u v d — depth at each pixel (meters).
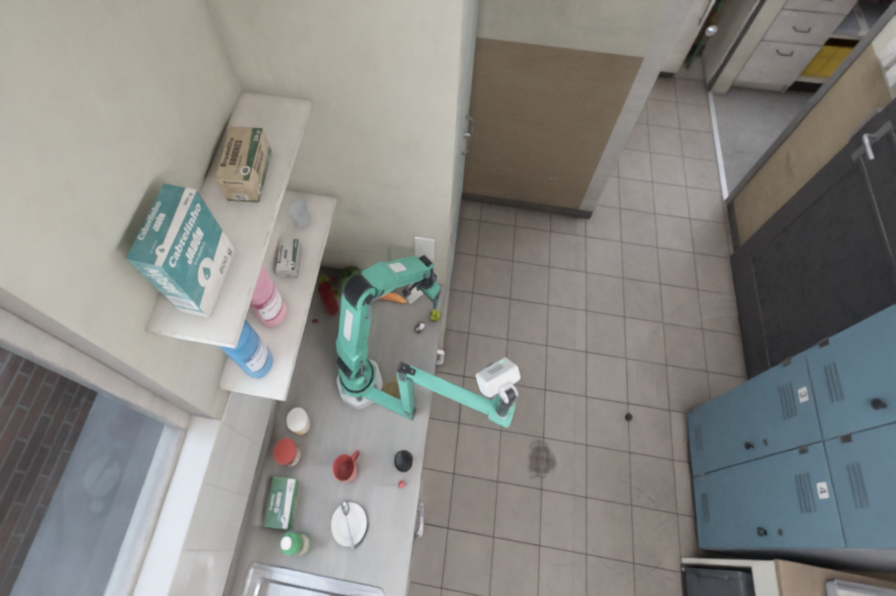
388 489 1.593
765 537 1.834
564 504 2.417
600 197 3.192
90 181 0.763
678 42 3.354
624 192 3.210
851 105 2.220
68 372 0.852
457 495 2.435
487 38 2.168
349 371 1.493
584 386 2.666
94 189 0.773
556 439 2.550
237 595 1.467
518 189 3.004
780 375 1.851
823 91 2.397
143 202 0.891
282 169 1.095
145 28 0.845
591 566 2.303
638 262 2.989
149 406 1.085
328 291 1.704
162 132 0.922
